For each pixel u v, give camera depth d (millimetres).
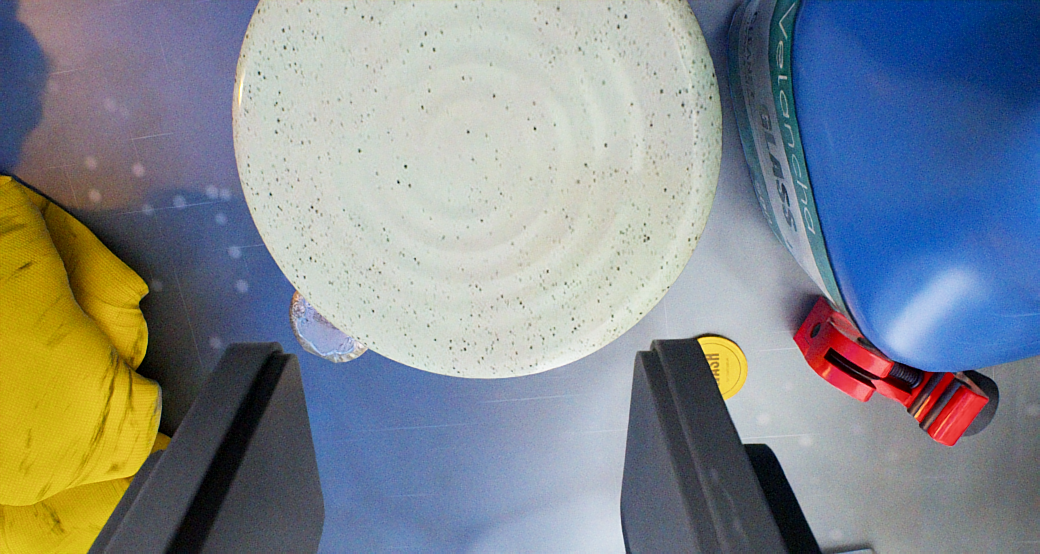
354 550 306
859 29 118
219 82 256
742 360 256
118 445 255
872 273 130
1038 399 248
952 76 99
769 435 265
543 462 281
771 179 188
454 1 156
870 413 257
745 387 261
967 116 94
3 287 236
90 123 267
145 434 266
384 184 170
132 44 256
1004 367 246
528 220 167
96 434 250
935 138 101
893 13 113
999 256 96
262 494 72
